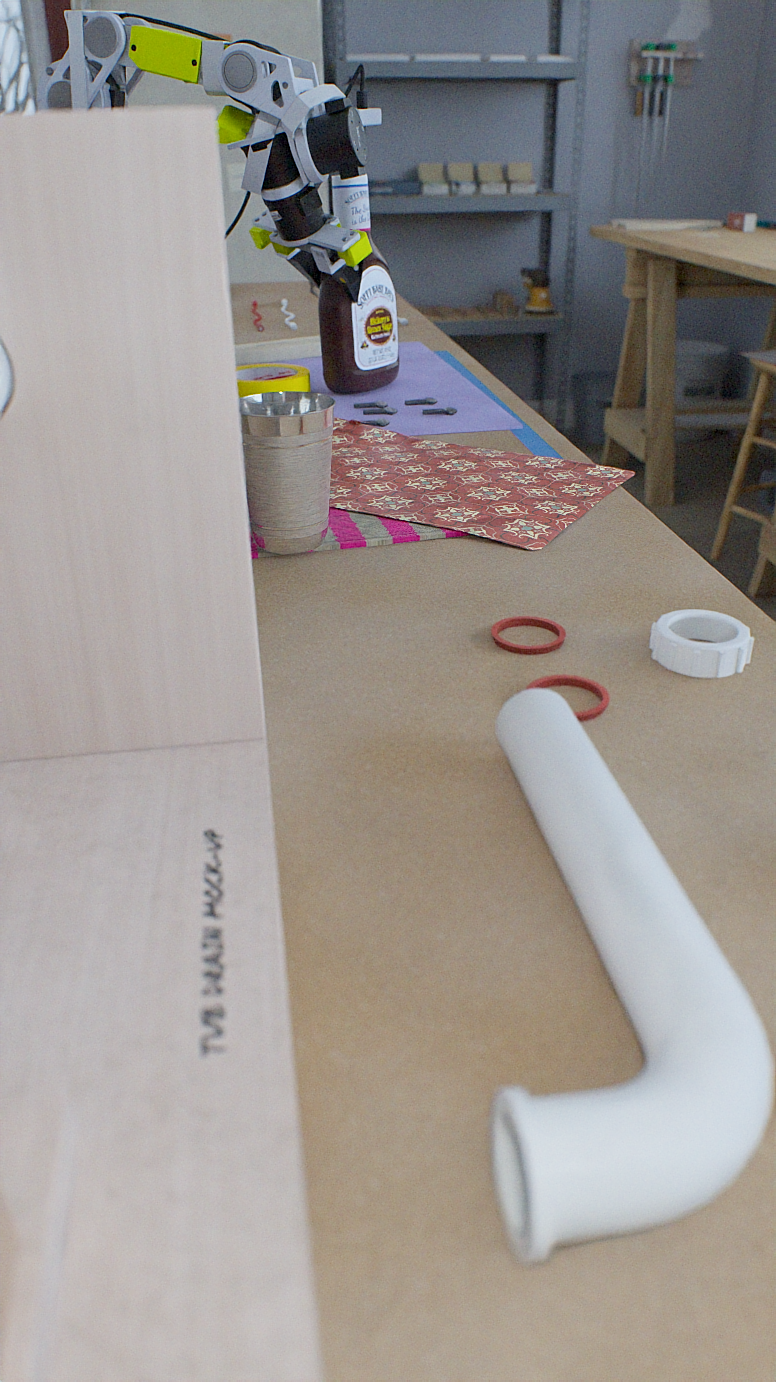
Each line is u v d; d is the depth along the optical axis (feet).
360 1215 0.944
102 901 1.256
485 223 12.834
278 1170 0.923
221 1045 1.054
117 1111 0.981
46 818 1.411
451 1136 1.020
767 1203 0.945
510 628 2.069
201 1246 0.856
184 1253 0.851
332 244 3.349
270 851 1.342
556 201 11.734
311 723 1.746
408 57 10.817
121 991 1.122
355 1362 0.824
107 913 1.237
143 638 1.474
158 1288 0.823
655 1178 0.860
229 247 10.099
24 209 1.174
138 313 1.253
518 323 12.383
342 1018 1.162
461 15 11.612
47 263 1.208
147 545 1.405
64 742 1.539
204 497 1.384
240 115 3.216
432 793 1.558
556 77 11.068
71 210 1.183
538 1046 1.122
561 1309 0.861
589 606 2.160
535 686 1.823
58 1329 0.791
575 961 1.237
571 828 1.308
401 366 4.359
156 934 1.203
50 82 3.220
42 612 1.430
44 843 1.361
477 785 1.575
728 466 12.655
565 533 2.554
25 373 1.267
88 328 1.253
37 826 1.395
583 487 2.869
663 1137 0.875
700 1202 0.890
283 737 1.707
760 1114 0.934
